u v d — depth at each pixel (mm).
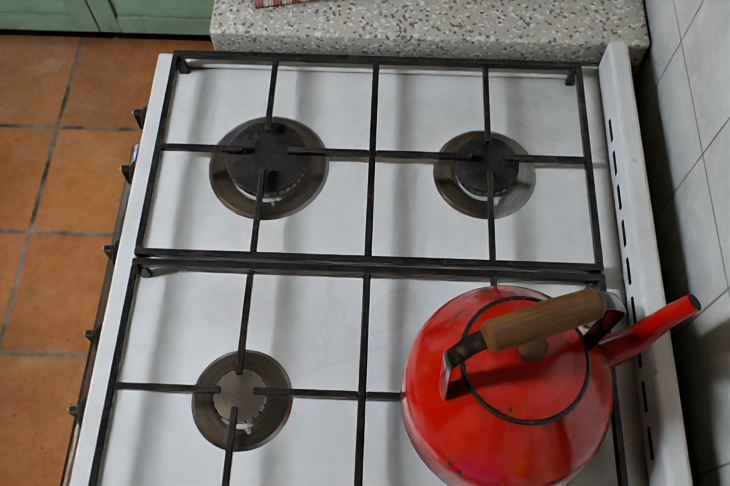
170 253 800
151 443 750
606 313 582
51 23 1928
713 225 743
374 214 866
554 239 852
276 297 820
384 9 954
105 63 2022
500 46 942
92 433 745
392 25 942
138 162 887
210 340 798
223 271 834
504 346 507
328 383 777
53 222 1806
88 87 1986
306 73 957
